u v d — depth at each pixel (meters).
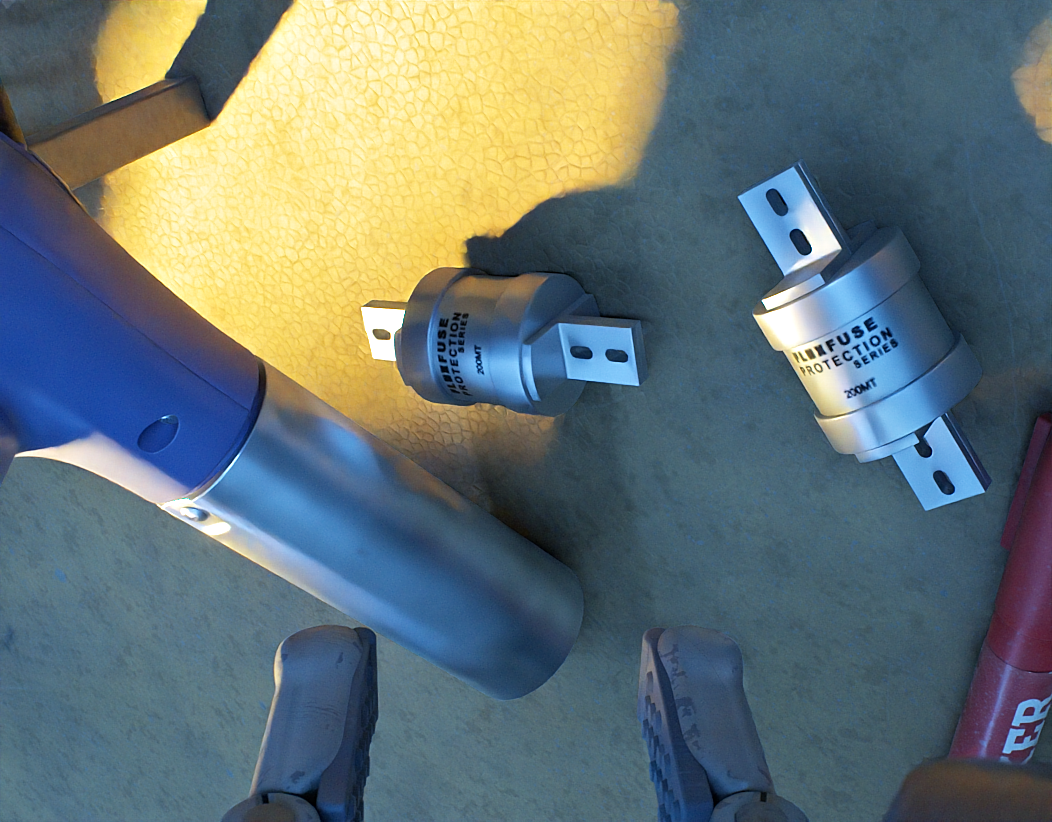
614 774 0.373
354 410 0.360
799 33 0.253
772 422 0.295
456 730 0.399
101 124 0.313
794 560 0.309
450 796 0.415
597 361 0.290
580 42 0.277
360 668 0.195
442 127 0.304
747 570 0.317
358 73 0.309
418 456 0.355
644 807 0.373
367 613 0.305
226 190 0.347
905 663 0.307
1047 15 0.231
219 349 0.273
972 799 0.059
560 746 0.379
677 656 0.197
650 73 0.272
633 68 0.274
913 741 0.316
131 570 0.448
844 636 0.312
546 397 0.294
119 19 0.339
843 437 0.254
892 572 0.297
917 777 0.064
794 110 0.261
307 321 0.354
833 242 0.250
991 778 0.059
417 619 0.307
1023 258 0.251
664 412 0.309
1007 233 0.251
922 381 0.245
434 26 0.293
